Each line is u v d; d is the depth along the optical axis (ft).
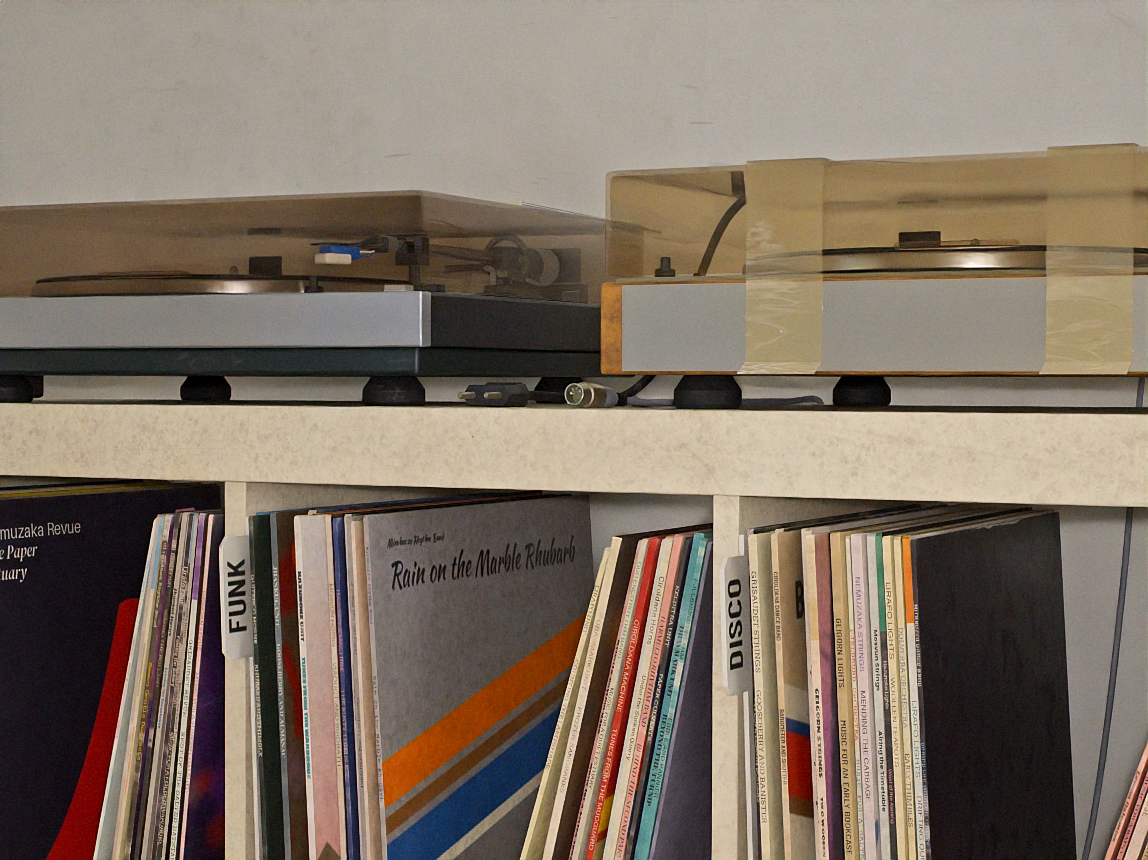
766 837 4.241
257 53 6.780
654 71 6.187
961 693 4.390
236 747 4.882
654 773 4.447
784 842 4.237
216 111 6.852
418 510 4.909
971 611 4.472
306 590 4.714
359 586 4.743
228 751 4.892
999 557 4.661
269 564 4.827
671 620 4.411
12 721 5.379
